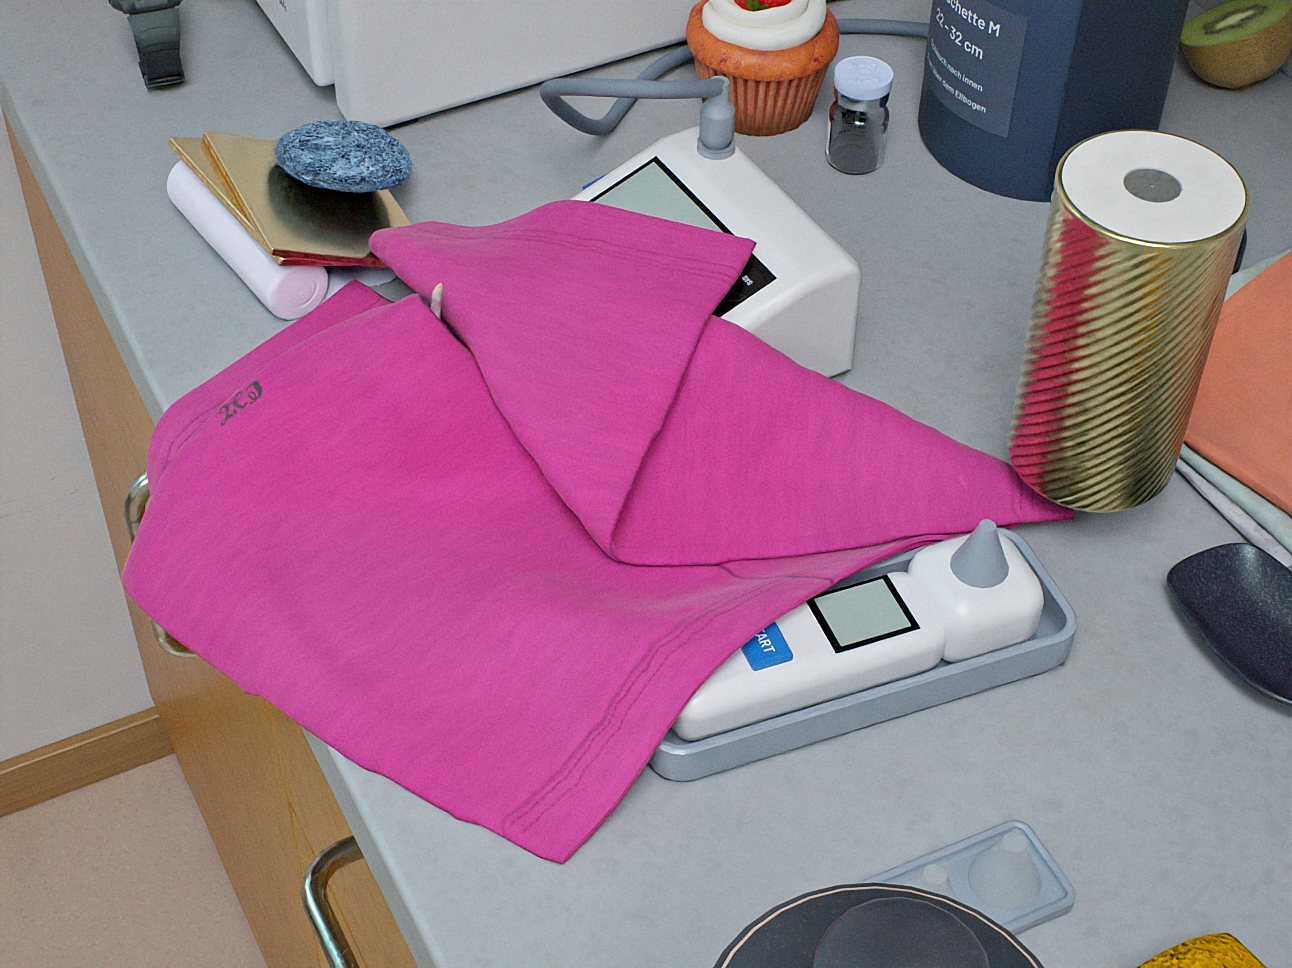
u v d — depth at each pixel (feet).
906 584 2.442
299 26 3.186
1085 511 2.534
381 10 3.047
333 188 2.940
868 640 2.376
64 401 4.971
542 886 2.253
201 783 5.118
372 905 3.057
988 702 2.446
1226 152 3.235
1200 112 3.310
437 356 2.636
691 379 2.609
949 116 3.116
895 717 2.416
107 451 4.549
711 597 2.442
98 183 3.125
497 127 3.244
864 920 1.457
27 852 5.736
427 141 3.215
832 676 2.367
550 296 2.658
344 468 2.656
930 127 3.181
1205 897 2.257
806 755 2.386
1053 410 2.445
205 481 2.614
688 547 2.552
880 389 2.830
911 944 1.442
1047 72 2.958
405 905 2.245
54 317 4.681
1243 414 2.747
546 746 2.362
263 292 2.862
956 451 2.634
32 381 4.883
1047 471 2.512
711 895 2.249
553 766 2.341
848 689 2.395
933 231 3.078
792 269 2.675
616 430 2.562
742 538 2.568
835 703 2.350
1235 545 2.572
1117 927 2.229
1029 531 2.645
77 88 3.301
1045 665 2.452
